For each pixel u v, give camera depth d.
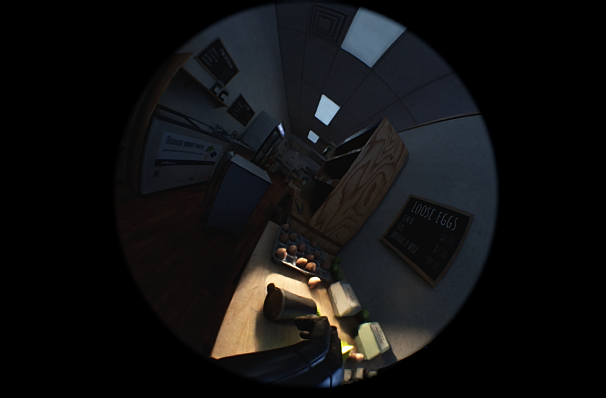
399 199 0.551
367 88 1.120
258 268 0.280
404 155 0.614
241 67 0.868
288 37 0.651
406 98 0.786
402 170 0.632
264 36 0.520
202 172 1.174
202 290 0.390
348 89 1.384
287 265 0.347
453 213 0.194
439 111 0.494
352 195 0.638
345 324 0.208
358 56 0.653
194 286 0.364
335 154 1.476
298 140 6.739
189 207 0.855
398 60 0.382
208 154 1.102
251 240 1.273
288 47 0.889
